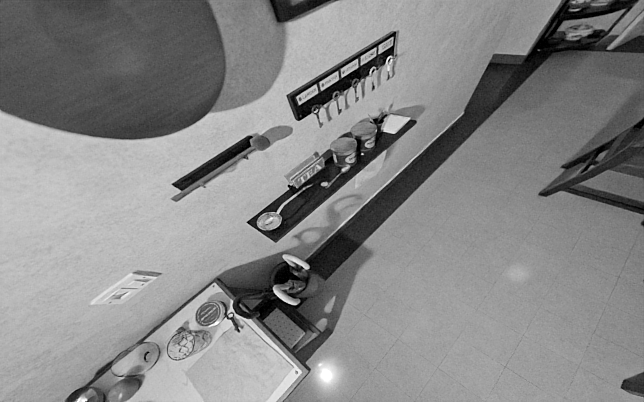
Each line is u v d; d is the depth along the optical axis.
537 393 0.922
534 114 1.892
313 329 1.081
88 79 0.222
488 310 1.124
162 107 0.280
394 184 1.719
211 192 0.532
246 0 0.343
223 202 0.582
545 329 1.039
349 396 1.025
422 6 0.648
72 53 0.205
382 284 1.294
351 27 0.516
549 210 1.373
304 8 0.393
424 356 1.062
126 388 0.561
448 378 1.000
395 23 0.613
